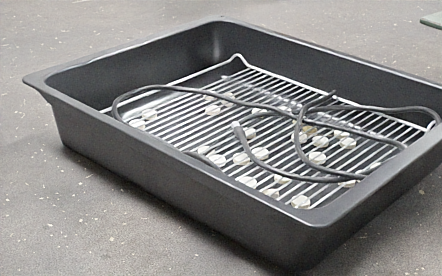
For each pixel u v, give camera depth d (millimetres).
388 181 650
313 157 806
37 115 946
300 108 925
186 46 1018
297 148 811
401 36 1285
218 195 673
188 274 657
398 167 669
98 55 905
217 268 666
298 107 992
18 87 1026
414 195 795
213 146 822
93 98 907
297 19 1355
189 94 955
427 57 1192
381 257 690
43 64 1108
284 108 975
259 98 948
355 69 923
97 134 785
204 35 1042
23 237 700
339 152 878
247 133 904
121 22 1305
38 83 819
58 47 1178
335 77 948
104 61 906
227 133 855
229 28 1054
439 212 765
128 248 689
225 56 1070
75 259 671
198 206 707
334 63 944
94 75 899
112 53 915
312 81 975
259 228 651
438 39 1277
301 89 980
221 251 690
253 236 663
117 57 922
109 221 729
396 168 667
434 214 761
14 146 867
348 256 689
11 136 890
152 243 698
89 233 709
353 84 931
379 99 910
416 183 796
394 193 747
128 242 698
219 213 686
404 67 1147
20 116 941
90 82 897
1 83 1037
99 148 797
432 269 675
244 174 767
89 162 837
